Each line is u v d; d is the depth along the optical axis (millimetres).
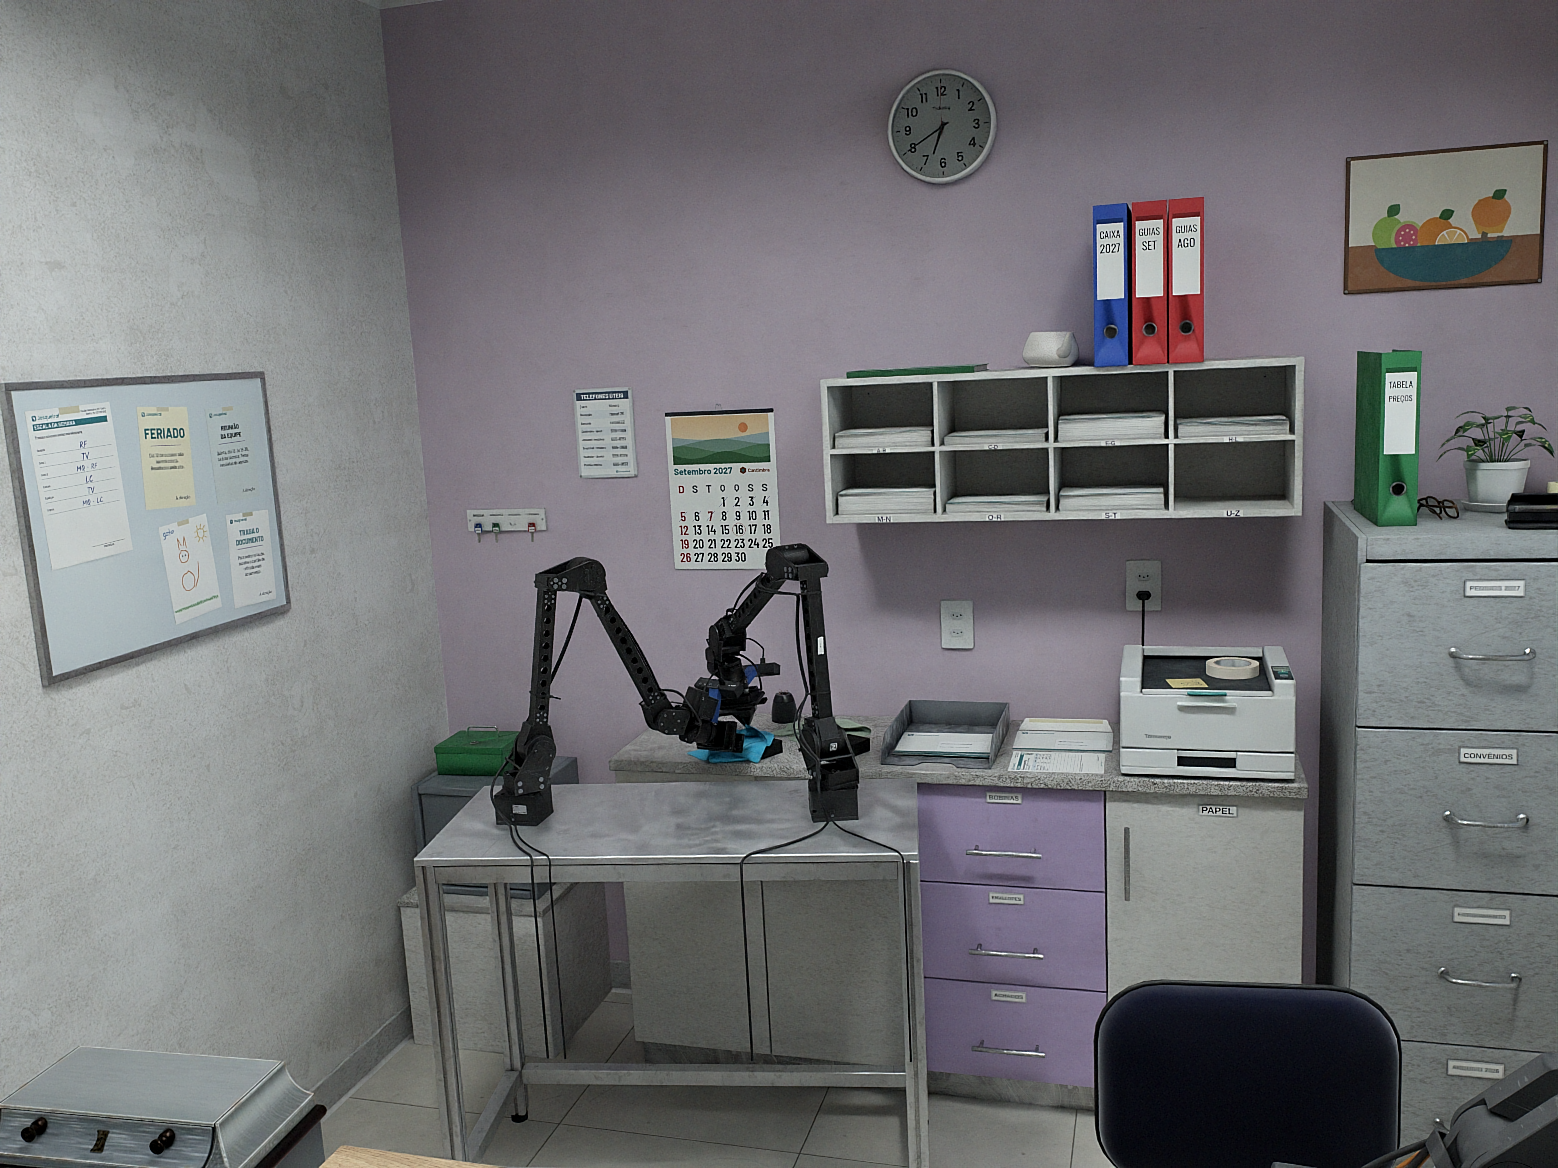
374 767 3553
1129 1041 1861
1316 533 3153
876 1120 3182
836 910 3203
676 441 3558
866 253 3334
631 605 3686
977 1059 3168
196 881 2898
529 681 3818
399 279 3675
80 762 2589
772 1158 3054
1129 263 2995
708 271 3457
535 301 3607
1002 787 3033
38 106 2496
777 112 3335
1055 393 3088
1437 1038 2682
